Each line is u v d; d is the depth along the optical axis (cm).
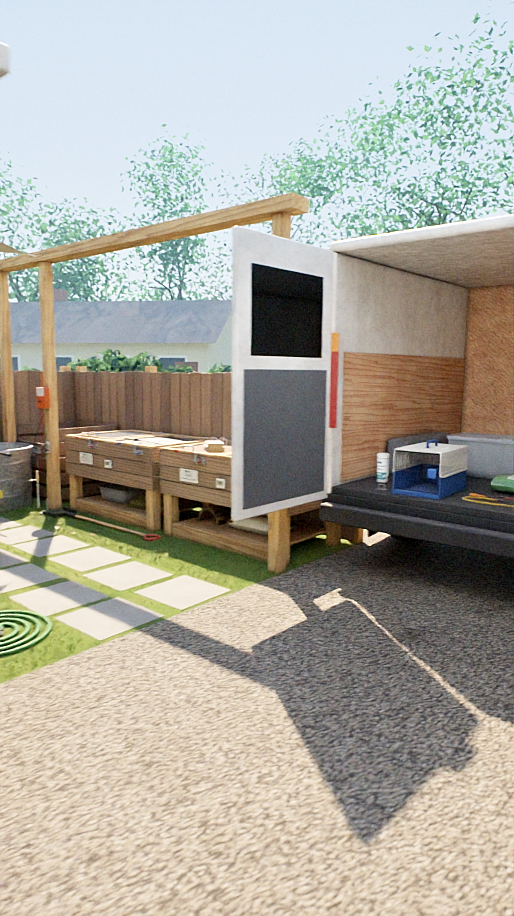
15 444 644.1
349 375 415.1
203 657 294.4
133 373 646.5
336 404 400.9
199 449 498.8
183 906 157.6
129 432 625.8
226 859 172.9
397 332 461.2
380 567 432.1
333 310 396.4
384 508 386.6
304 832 183.2
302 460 378.4
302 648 304.8
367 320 427.1
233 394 331.1
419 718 244.0
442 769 212.8
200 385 582.2
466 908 157.7
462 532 344.1
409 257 408.3
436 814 191.1
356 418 427.4
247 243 323.6
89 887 163.2
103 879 165.8
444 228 343.3
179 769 211.7
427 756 219.9
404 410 480.4
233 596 374.3
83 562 437.2
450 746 225.9
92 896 160.4
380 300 437.7
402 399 476.1
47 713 245.5
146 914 155.2
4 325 629.0
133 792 200.0
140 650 301.2
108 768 211.9
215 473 463.2
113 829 183.8
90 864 170.7
